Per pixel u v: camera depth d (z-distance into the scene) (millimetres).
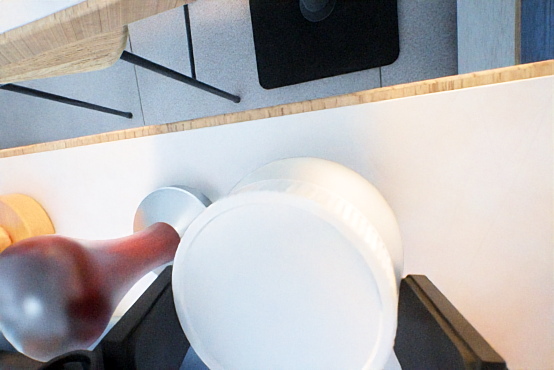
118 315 202
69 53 533
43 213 203
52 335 88
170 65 973
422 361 82
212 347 88
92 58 519
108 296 97
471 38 570
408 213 133
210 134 156
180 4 172
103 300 95
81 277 90
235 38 891
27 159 202
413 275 95
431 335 77
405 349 93
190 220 153
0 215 197
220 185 160
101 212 190
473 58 566
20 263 88
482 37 520
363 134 133
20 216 191
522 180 118
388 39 754
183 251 84
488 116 117
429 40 740
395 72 776
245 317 82
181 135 162
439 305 79
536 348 127
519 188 119
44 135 1203
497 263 126
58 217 203
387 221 94
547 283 121
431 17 731
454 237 129
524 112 114
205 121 157
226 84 925
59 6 172
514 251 123
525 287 124
